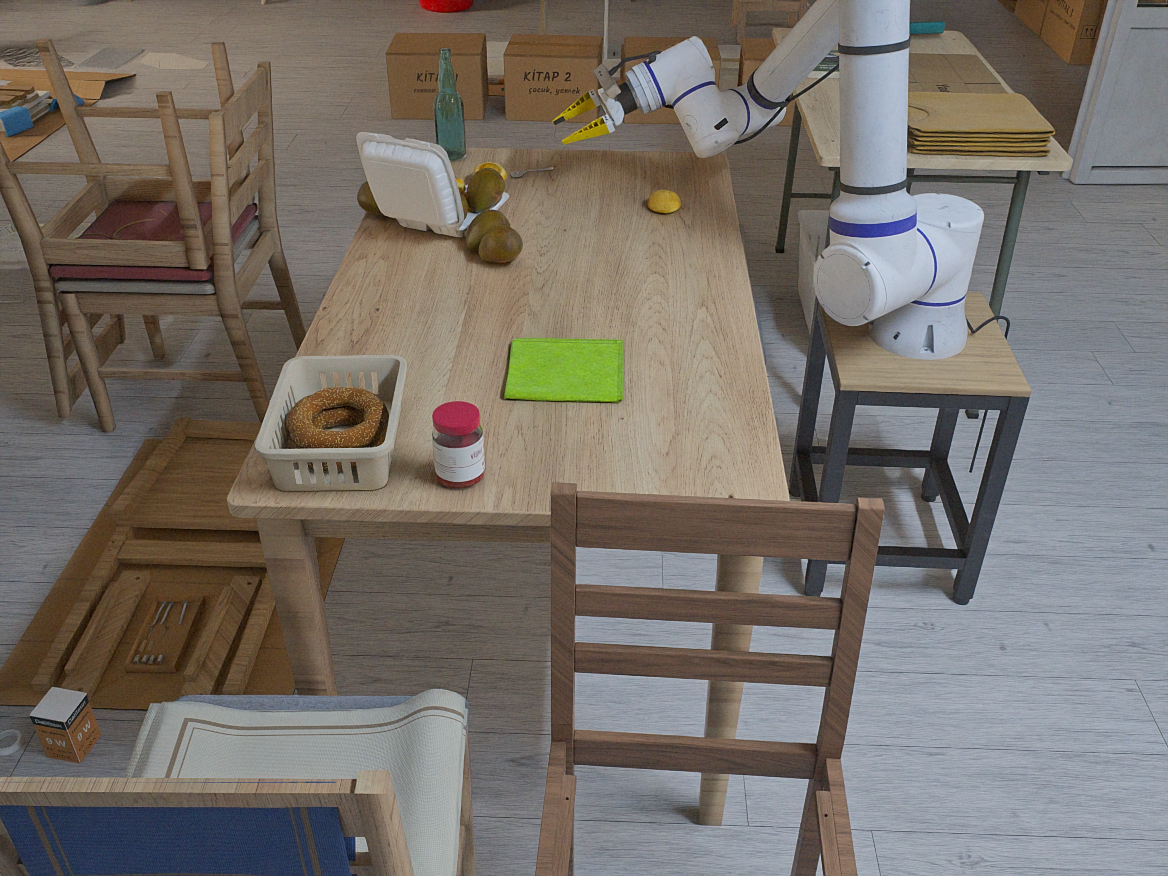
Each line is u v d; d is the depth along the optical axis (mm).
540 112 5002
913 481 2845
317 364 1727
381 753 1526
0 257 3514
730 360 1882
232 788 1018
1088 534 2677
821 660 1514
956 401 2166
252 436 2873
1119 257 3925
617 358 1866
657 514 1414
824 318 2371
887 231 1983
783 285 3730
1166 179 4451
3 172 2571
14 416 3057
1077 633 2404
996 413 3105
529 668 2309
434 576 2538
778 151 4746
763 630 2405
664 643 2371
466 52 4874
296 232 4044
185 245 2659
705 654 1522
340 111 5121
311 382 1743
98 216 2967
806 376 2588
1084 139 4363
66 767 2095
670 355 1894
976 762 2121
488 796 2049
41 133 4845
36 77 5295
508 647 2358
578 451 1663
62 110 2882
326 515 1558
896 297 2042
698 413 1749
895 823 2008
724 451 1666
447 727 1529
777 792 2061
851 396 2171
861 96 1905
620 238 2274
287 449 1525
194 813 1037
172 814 1038
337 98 5271
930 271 2078
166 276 2702
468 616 2433
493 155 2647
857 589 1444
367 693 2250
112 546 2534
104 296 2758
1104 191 4414
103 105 5164
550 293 2075
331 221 4125
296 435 1600
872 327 2292
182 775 1478
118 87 5380
